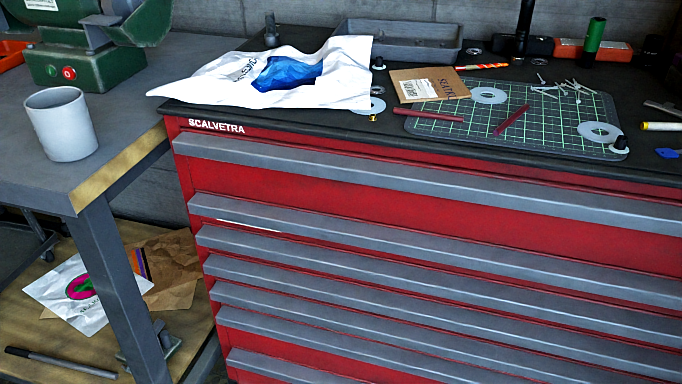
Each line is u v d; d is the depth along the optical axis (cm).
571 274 72.7
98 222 80.9
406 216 79.5
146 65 107.0
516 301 78.5
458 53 97.6
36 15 92.4
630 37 97.3
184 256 157.4
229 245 91.3
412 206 78.0
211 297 102.2
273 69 89.1
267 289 101.2
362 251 86.7
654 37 88.2
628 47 91.7
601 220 65.7
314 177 80.7
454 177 71.2
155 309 140.2
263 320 104.8
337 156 76.3
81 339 132.6
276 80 86.6
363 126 74.6
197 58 111.5
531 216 72.5
